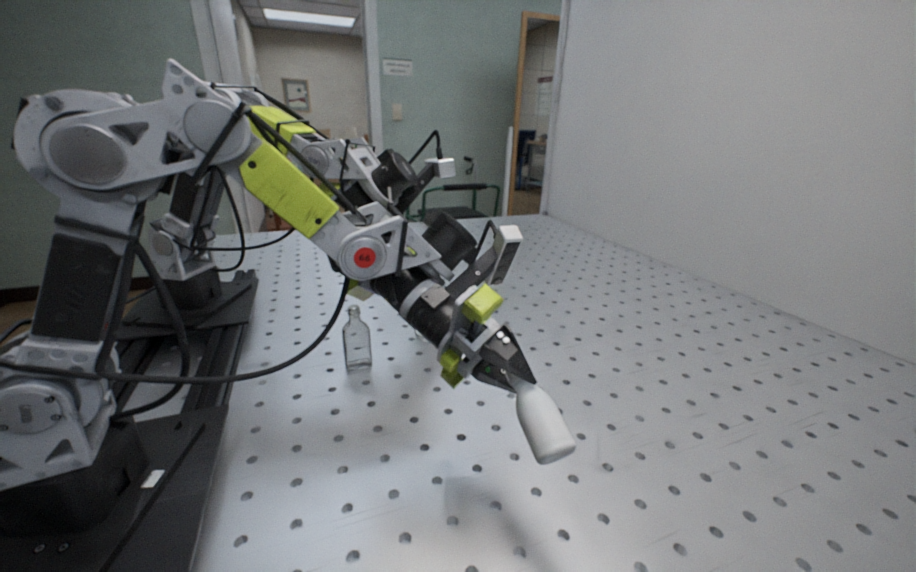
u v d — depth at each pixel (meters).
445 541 0.378
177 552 0.318
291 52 6.330
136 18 2.190
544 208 1.699
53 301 0.273
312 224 0.336
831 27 0.739
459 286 0.440
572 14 1.405
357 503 0.412
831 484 0.450
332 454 0.471
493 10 2.825
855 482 0.453
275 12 5.160
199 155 0.277
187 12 2.255
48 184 0.254
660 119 1.112
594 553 0.371
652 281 1.017
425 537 0.381
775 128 0.845
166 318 0.658
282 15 5.307
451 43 2.807
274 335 0.720
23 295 2.469
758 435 0.518
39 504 0.307
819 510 0.419
